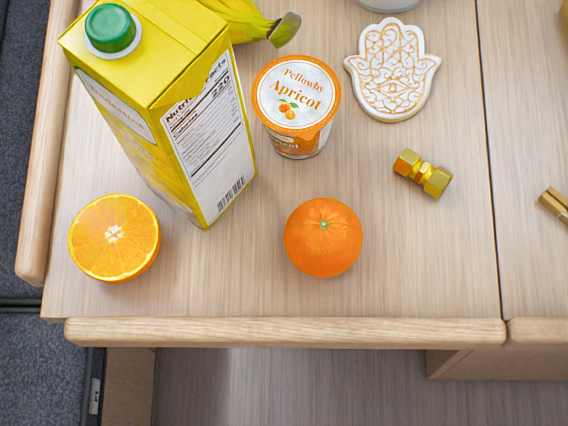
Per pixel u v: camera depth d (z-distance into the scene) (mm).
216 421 1259
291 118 566
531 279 583
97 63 413
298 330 562
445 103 637
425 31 661
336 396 1261
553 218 598
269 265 599
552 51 647
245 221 612
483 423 1234
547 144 619
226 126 503
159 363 1293
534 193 606
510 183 610
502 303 578
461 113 633
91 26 406
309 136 560
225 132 508
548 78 639
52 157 628
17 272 593
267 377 1278
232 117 503
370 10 671
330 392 1264
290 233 556
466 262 590
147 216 586
